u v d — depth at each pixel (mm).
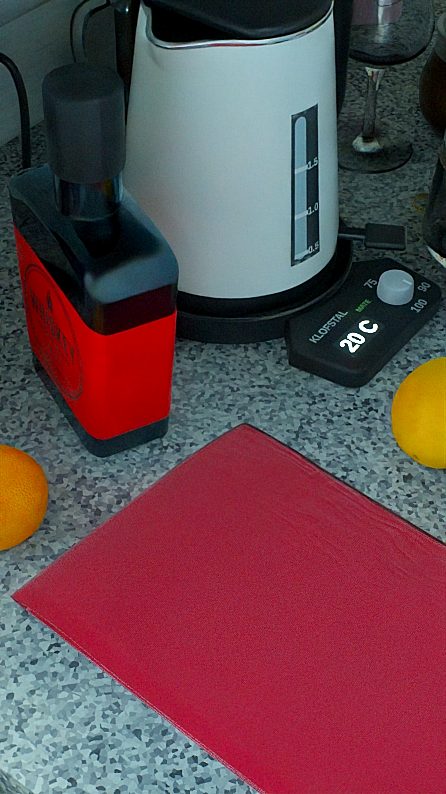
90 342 720
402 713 664
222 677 676
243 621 703
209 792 634
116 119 678
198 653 686
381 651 692
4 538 718
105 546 737
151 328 724
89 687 676
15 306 898
